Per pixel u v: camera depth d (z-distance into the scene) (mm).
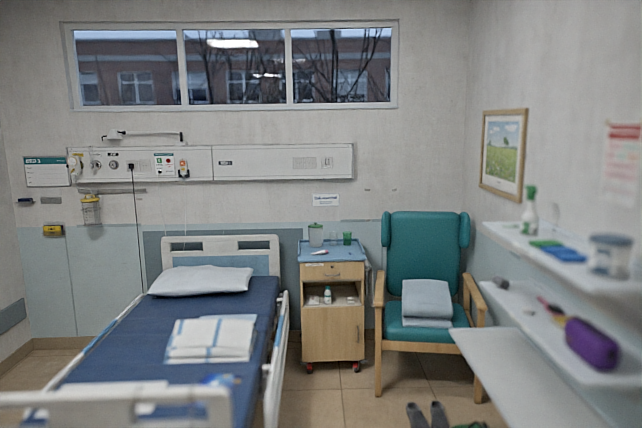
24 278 3815
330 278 3296
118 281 3834
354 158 3678
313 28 3557
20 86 3535
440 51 3538
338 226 3780
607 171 1887
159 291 3137
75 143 3620
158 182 3534
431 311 3091
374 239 3806
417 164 3696
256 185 3705
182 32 3549
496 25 2995
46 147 3622
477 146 3368
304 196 3728
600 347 1619
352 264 3284
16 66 3508
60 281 3825
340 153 3594
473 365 2345
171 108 3641
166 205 3723
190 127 3611
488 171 3140
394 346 3073
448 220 3426
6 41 3475
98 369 2292
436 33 3514
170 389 1554
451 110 3622
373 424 2882
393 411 3006
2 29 3459
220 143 3638
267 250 3650
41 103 3560
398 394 3189
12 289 3676
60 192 3685
